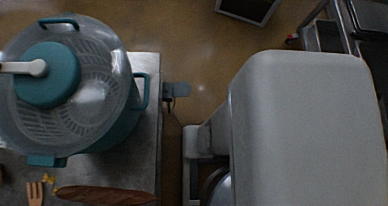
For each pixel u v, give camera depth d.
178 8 1.927
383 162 0.331
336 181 0.316
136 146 0.685
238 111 0.442
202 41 1.839
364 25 1.171
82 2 1.886
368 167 0.325
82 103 0.648
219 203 0.602
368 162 0.328
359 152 0.332
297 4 2.045
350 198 0.308
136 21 1.857
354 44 1.199
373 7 1.228
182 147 1.504
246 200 0.376
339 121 0.347
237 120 0.448
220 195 0.615
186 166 1.441
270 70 0.371
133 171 0.661
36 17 1.811
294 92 0.357
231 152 0.490
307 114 0.347
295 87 0.360
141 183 0.652
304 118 0.344
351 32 1.171
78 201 0.598
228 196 0.600
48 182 0.629
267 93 0.361
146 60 0.778
